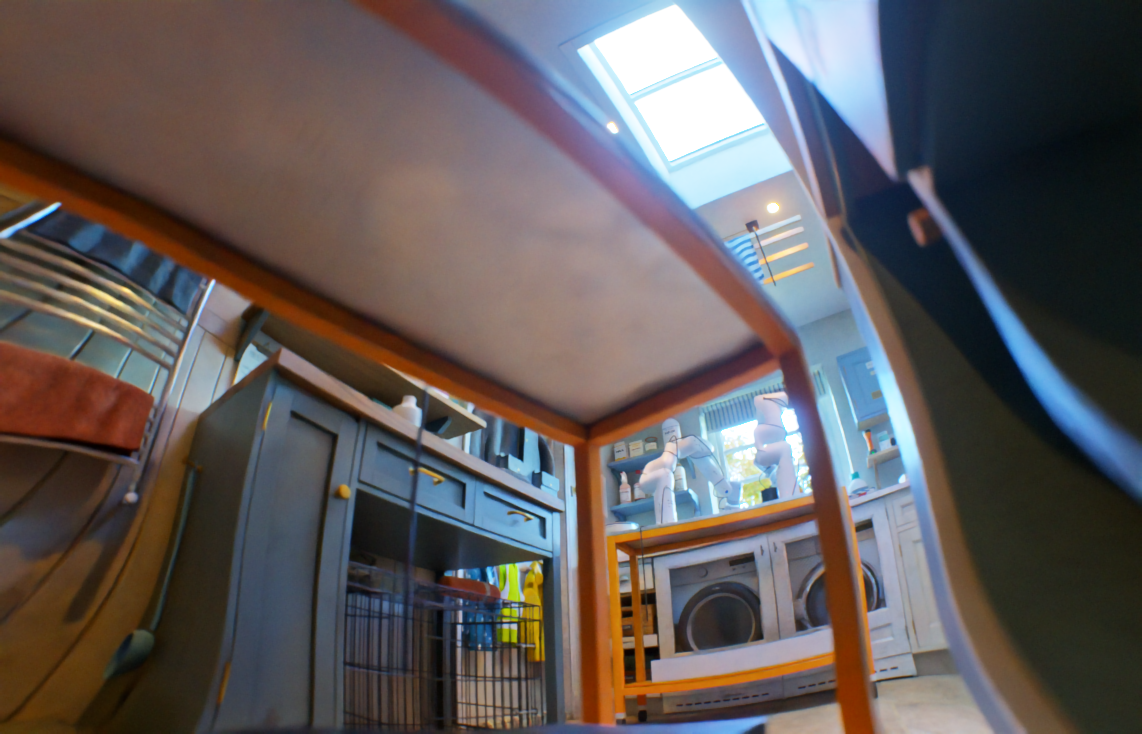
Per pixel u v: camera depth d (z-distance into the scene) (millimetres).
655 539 2255
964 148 210
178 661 673
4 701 739
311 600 830
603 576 712
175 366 1066
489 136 395
